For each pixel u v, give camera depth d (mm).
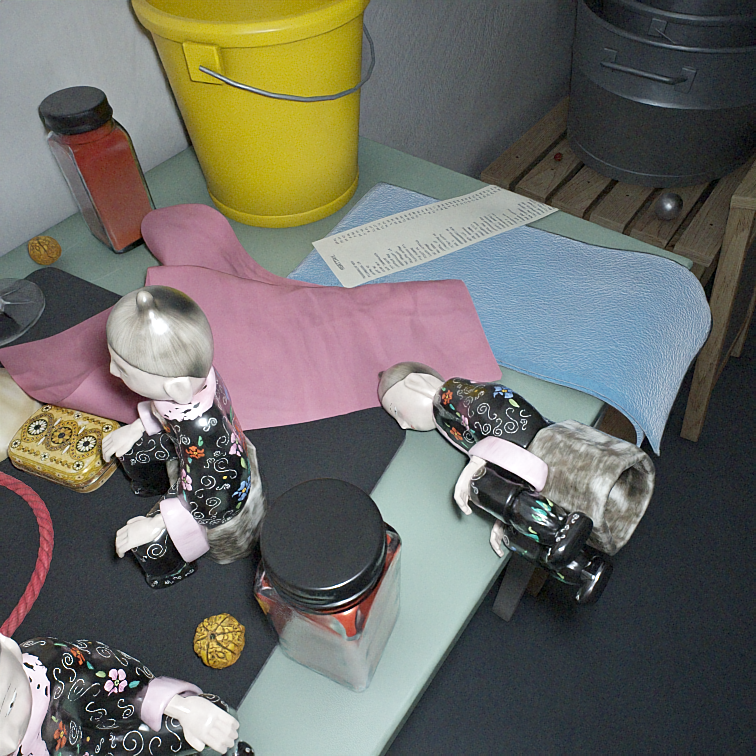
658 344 403
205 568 314
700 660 1008
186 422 239
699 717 955
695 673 995
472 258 465
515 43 1051
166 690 219
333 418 373
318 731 270
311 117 432
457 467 353
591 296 432
